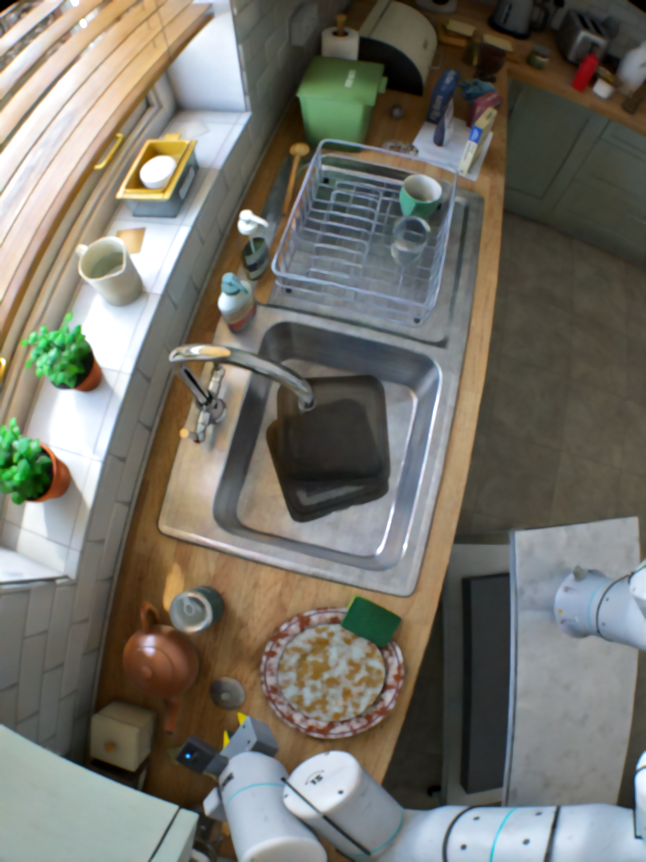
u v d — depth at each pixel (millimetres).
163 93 779
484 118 879
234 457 972
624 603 701
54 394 751
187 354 595
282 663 835
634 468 1851
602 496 1829
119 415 765
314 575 881
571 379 1913
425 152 1058
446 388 945
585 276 2008
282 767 559
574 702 893
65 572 701
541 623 927
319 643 847
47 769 319
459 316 973
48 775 311
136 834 279
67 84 392
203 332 963
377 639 835
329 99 861
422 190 964
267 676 832
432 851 380
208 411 859
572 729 881
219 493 925
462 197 1030
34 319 703
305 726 815
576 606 864
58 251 728
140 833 283
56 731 671
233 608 872
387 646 845
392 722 836
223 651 858
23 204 404
